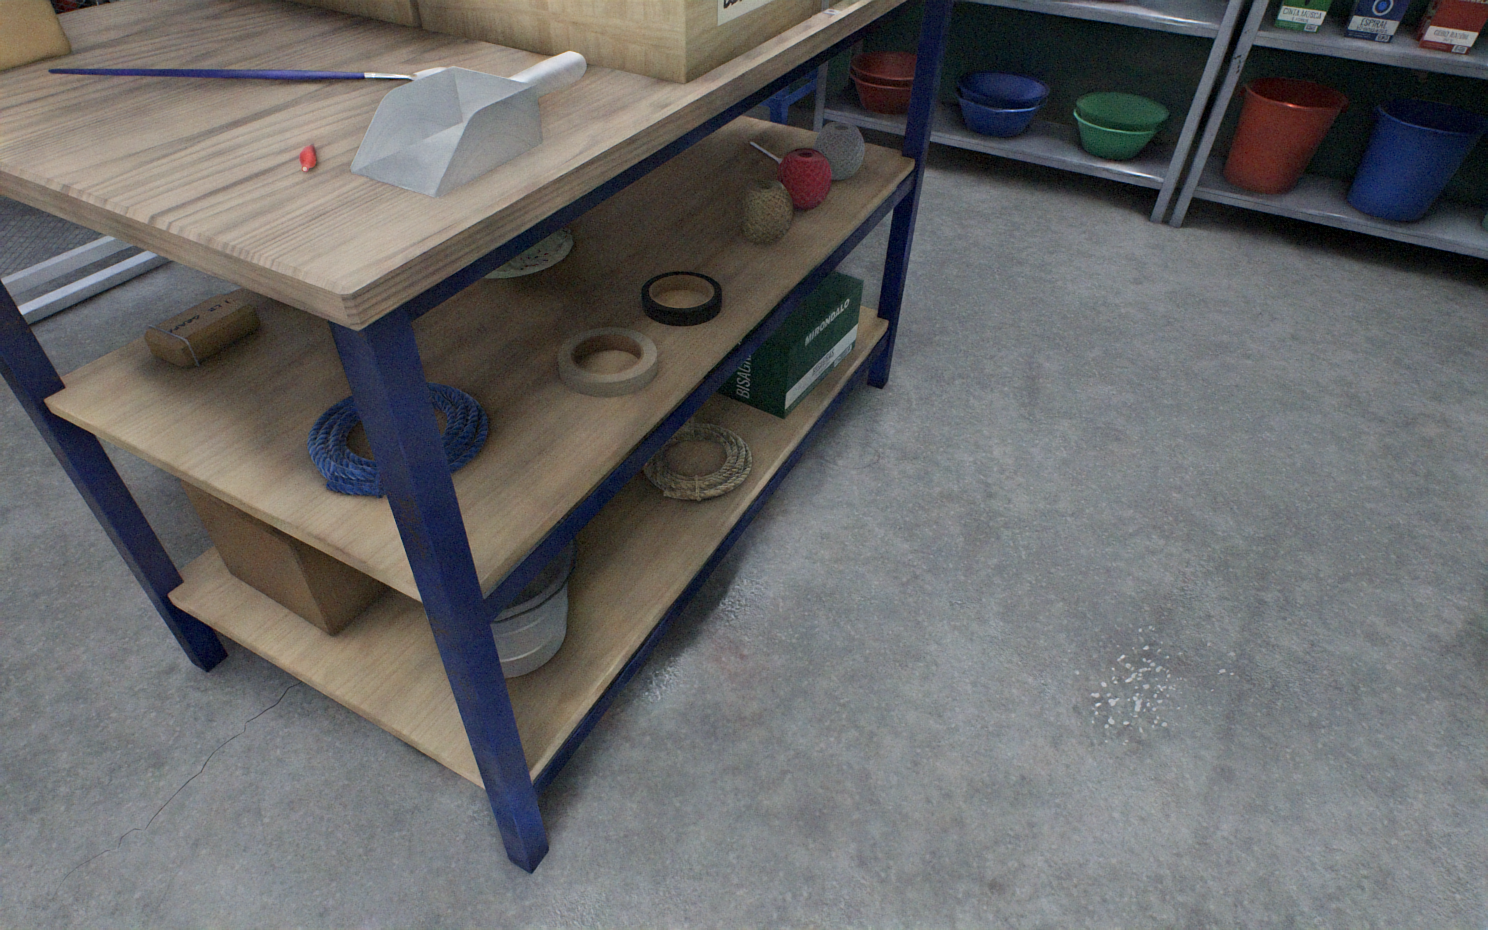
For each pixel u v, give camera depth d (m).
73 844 1.036
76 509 1.456
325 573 1.023
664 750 1.148
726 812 1.086
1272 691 1.242
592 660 1.059
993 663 1.266
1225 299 2.081
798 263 1.173
